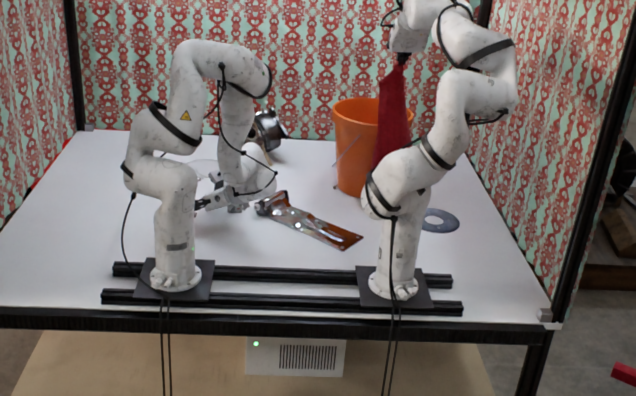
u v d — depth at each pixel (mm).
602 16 1573
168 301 1575
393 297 1660
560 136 1761
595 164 1489
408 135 2042
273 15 2426
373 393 2098
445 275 1790
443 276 1788
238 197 1885
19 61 1989
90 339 2230
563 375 2586
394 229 1519
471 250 1975
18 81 1998
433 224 2093
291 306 1651
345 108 2261
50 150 2275
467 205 2233
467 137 1398
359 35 2464
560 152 1769
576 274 1617
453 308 1666
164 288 1626
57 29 2311
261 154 1838
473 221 2136
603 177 1497
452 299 1747
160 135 1512
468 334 1653
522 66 2073
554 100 1808
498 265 1911
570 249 1605
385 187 1469
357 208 2160
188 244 1606
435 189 2325
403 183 1432
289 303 1641
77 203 2060
